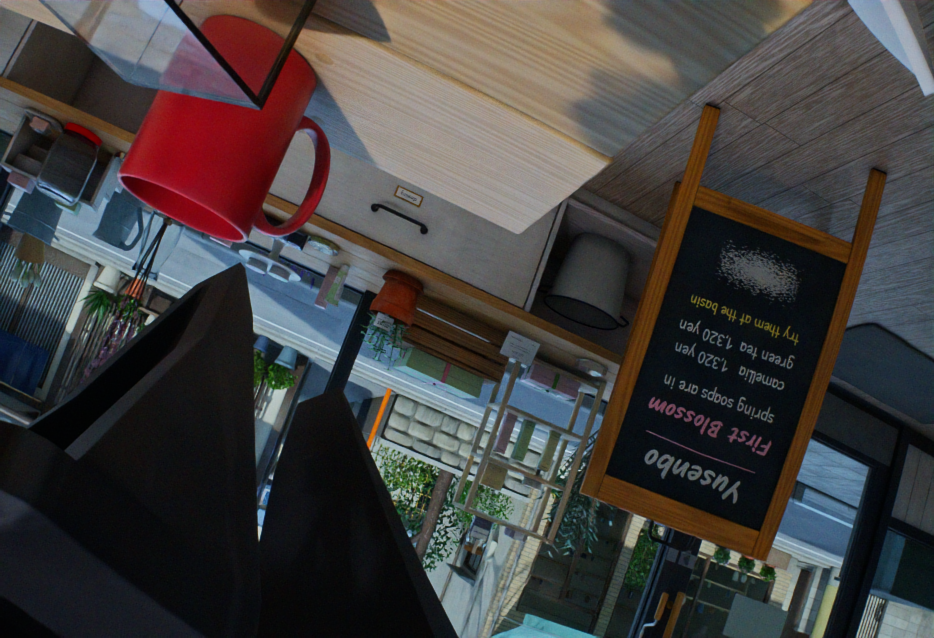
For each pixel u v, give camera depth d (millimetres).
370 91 408
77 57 2252
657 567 2830
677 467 1583
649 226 2306
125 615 53
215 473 69
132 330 2227
